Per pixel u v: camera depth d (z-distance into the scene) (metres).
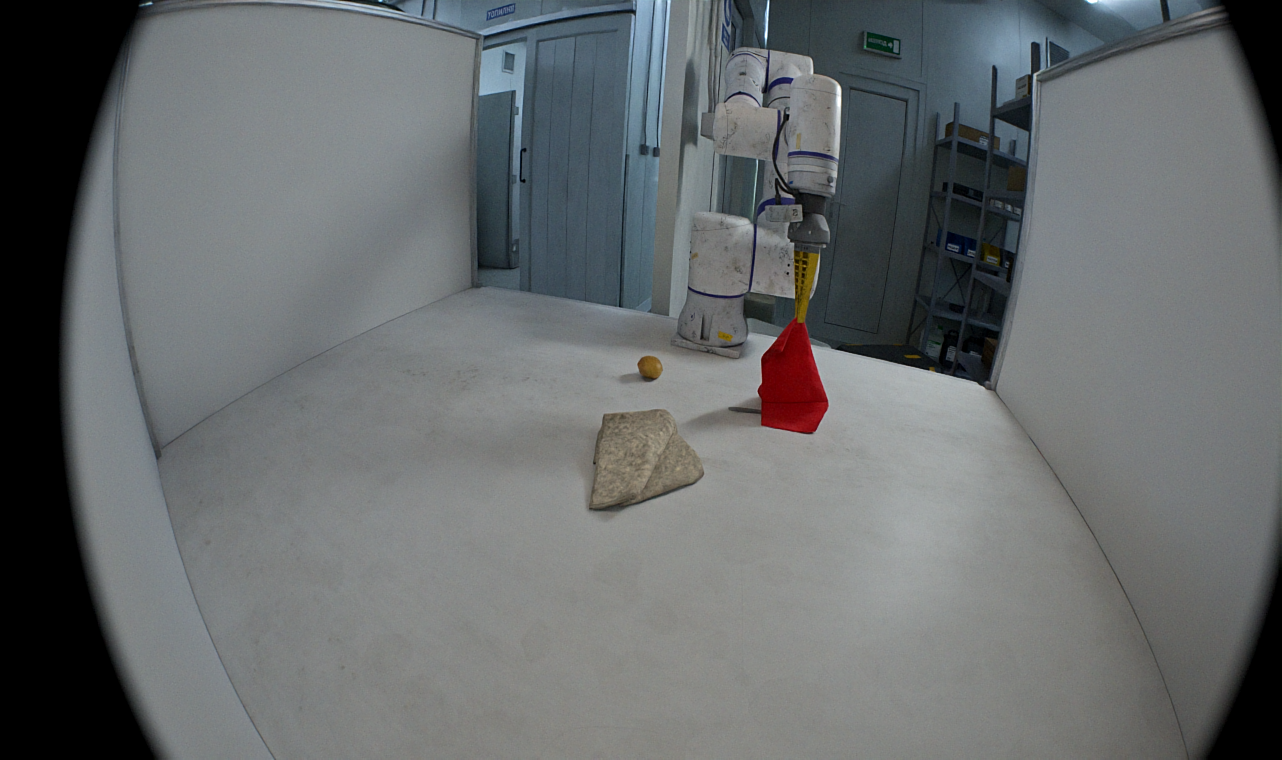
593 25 2.590
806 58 1.152
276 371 0.735
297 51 0.576
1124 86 0.395
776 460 0.709
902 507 0.606
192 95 0.323
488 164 4.733
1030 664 0.323
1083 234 0.625
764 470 0.682
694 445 0.731
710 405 0.861
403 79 0.956
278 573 0.331
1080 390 0.621
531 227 3.240
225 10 0.318
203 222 0.453
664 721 0.321
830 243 3.419
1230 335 0.193
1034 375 0.832
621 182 2.920
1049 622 0.367
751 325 2.834
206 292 0.495
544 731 0.295
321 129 0.735
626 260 3.254
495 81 5.124
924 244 3.094
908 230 3.164
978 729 0.276
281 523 0.398
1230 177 0.156
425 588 0.400
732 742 0.305
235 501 0.388
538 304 1.357
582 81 2.764
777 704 0.339
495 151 4.653
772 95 1.158
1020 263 0.928
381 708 0.261
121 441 0.116
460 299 1.358
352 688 0.264
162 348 0.379
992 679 0.323
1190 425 0.278
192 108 0.336
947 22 2.480
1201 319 0.262
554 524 0.532
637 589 0.457
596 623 0.410
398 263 1.127
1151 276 0.395
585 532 0.527
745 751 0.297
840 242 3.412
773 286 1.059
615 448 0.650
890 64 2.781
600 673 0.358
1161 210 0.350
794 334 0.808
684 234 1.578
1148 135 0.353
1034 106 0.781
